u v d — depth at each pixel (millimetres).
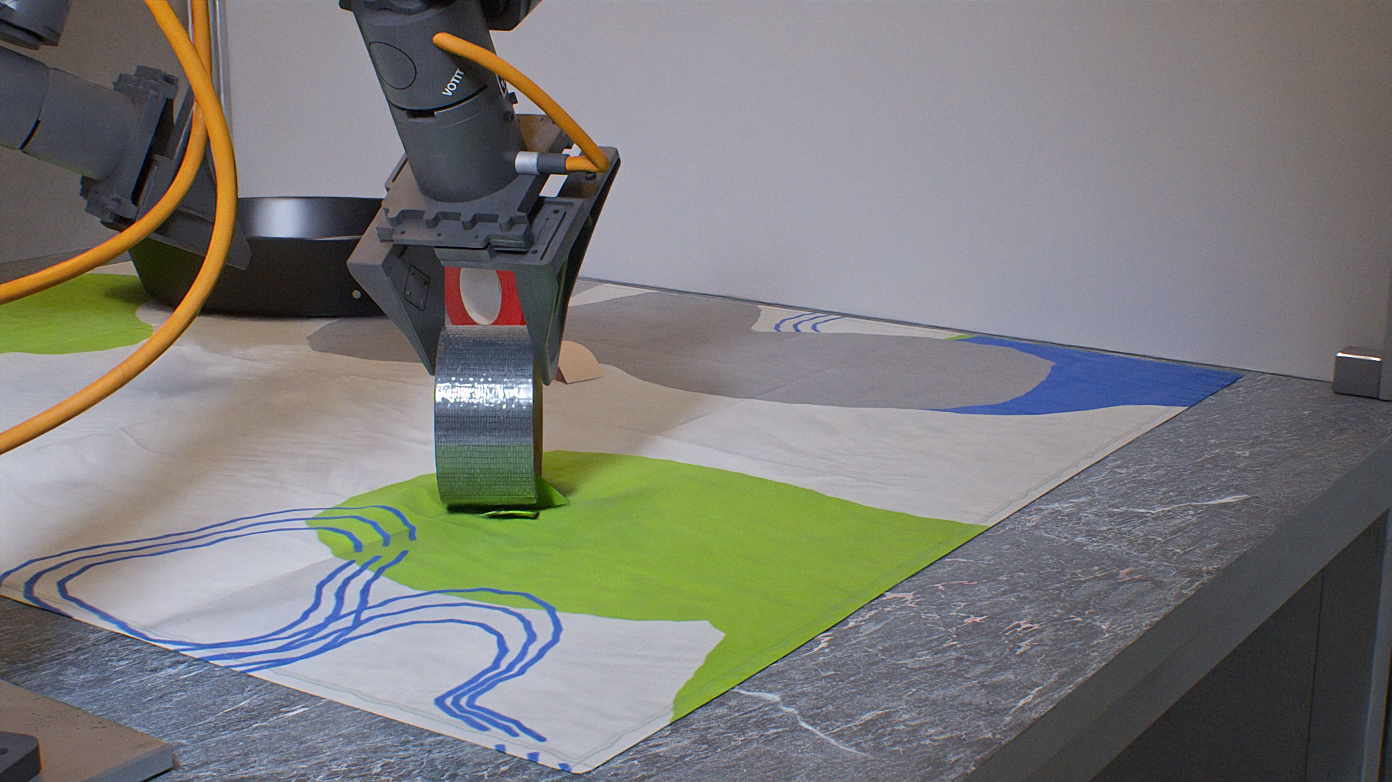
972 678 759
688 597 845
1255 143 1241
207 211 1188
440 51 845
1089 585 864
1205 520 958
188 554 900
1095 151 1307
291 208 1587
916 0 1363
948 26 1352
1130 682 802
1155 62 1269
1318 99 1211
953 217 1381
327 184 1754
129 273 1605
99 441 1067
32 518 953
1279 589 1005
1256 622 979
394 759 684
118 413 1155
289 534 930
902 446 1086
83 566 883
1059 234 1335
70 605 834
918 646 792
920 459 1061
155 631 803
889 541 922
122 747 668
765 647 788
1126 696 830
